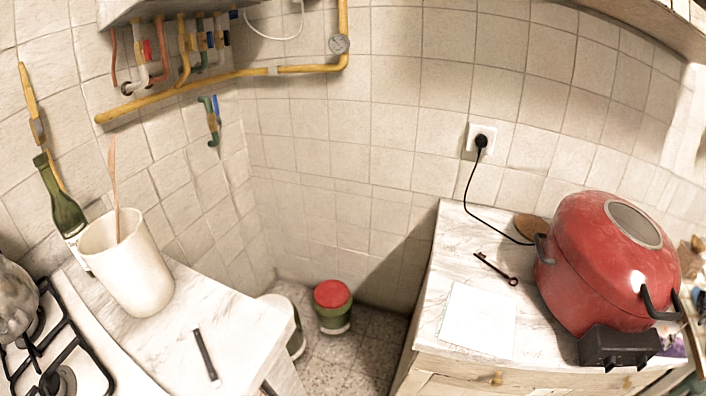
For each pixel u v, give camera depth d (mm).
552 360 355
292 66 776
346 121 865
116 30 450
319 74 808
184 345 315
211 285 416
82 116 445
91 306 346
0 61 190
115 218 355
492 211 791
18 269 247
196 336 324
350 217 1082
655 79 331
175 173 780
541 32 475
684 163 358
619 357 250
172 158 757
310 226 1204
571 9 393
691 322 229
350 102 823
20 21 196
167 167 745
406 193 921
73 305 331
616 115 466
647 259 255
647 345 217
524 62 543
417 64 677
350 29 690
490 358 398
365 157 910
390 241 1067
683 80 254
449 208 817
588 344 304
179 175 798
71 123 421
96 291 378
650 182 474
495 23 523
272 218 1282
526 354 384
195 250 921
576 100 519
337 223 1128
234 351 315
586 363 291
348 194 1024
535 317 450
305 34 746
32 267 344
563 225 424
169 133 724
